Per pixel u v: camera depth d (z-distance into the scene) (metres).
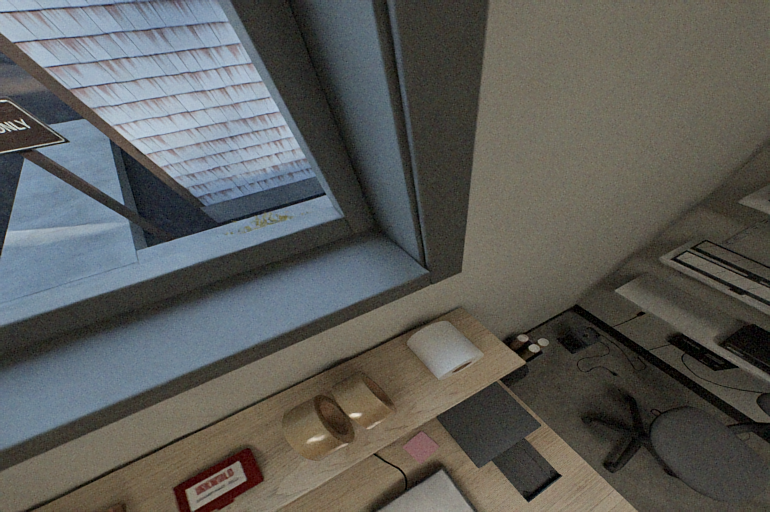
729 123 0.471
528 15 0.163
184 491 0.369
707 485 0.927
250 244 0.315
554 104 0.233
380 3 0.124
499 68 0.182
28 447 0.232
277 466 0.394
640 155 0.402
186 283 0.312
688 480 0.948
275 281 0.329
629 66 0.239
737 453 0.985
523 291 0.766
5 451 0.223
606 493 0.640
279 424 0.430
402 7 0.122
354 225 0.365
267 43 0.185
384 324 0.459
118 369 0.262
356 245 0.365
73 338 0.286
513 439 0.584
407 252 0.355
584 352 1.769
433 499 0.610
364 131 0.217
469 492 0.648
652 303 1.189
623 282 1.464
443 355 0.398
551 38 0.182
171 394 0.294
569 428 1.492
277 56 0.192
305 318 0.293
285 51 0.192
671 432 1.029
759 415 1.361
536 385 1.645
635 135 0.345
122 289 0.280
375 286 0.319
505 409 0.623
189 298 0.316
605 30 0.197
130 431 0.340
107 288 0.278
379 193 0.287
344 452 0.403
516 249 0.471
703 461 0.968
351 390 0.359
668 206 0.774
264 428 0.427
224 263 0.315
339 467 0.391
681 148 0.458
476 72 0.164
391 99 0.162
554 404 1.573
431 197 0.236
